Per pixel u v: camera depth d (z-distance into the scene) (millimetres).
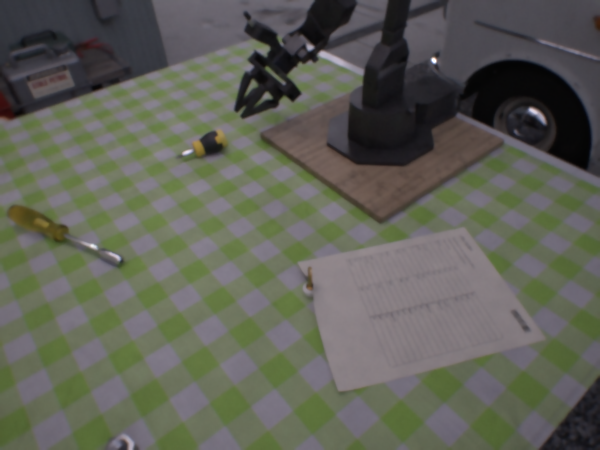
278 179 832
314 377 548
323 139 895
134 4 2203
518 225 723
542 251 681
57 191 832
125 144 937
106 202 803
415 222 737
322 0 787
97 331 608
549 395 521
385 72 787
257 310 623
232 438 500
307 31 848
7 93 1799
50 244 732
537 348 565
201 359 572
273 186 818
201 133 957
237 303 633
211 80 1135
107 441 502
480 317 600
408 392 530
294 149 874
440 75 1921
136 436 505
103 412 526
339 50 2974
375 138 832
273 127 935
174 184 833
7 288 668
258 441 496
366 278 656
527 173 818
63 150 930
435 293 632
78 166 887
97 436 506
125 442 488
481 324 592
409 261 676
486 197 775
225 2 3764
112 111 1040
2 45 1945
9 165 899
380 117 802
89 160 900
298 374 552
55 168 885
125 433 492
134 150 920
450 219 739
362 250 696
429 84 931
